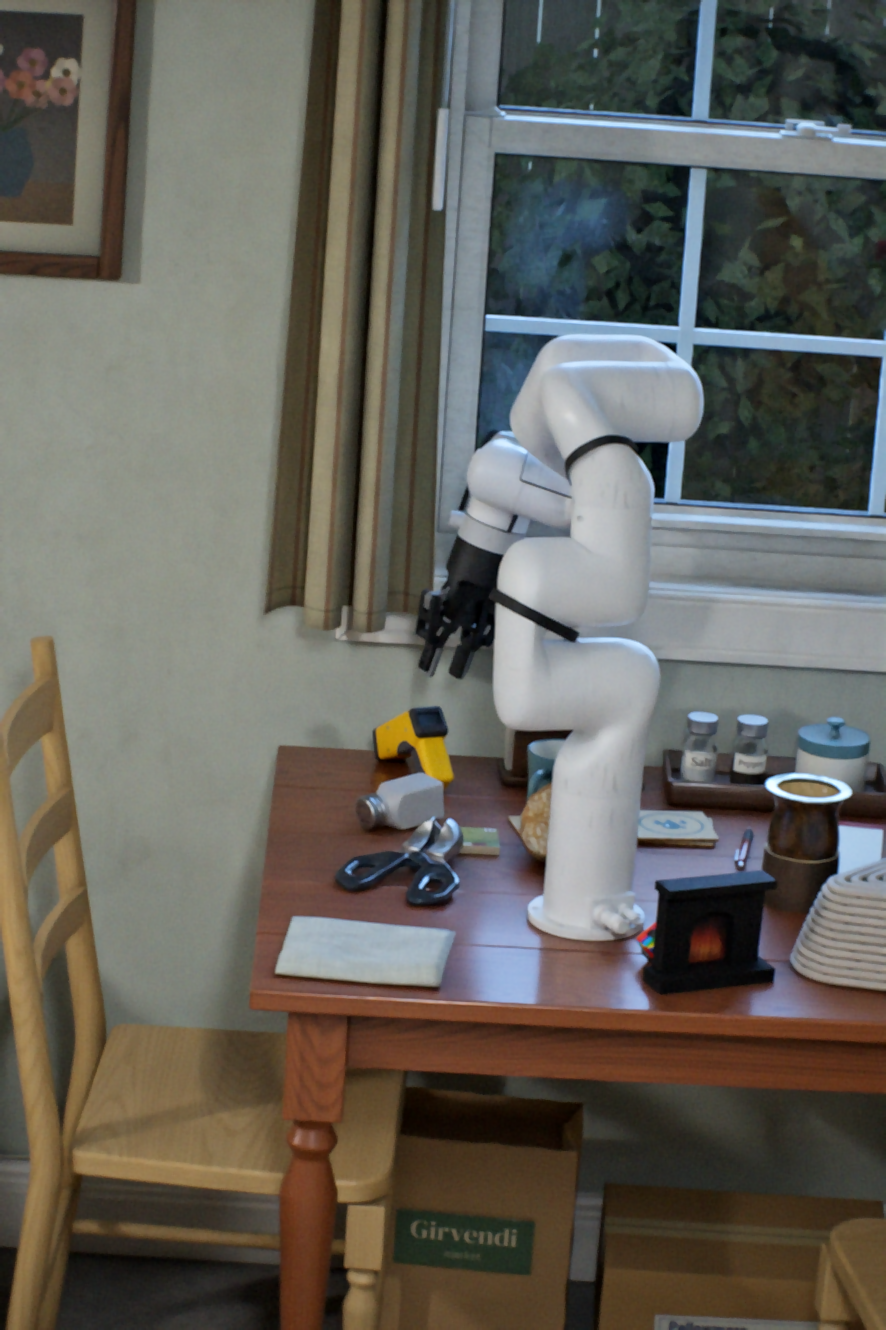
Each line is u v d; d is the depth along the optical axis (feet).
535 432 12.524
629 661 11.907
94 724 14.226
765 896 12.530
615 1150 14.787
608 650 11.916
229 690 14.188
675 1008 11.529
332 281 13.193
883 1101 14.732
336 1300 14.593
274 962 11.707
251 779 14.298
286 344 13.413
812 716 14.234
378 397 13.285
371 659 14.153
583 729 11.972
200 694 14.192
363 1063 11.748
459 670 13.610
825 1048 11.743
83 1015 13.543
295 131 13.533
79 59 13.421
